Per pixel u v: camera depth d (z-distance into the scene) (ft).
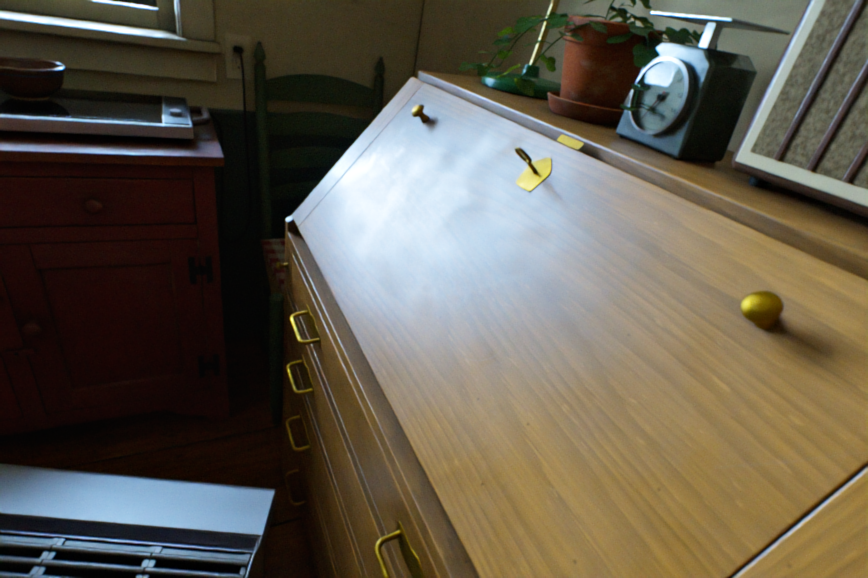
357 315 2.190
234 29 4.347
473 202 2.044
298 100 4.789
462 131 2.349
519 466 1.370
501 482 1.382
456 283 1.880
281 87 4.632
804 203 1.478
